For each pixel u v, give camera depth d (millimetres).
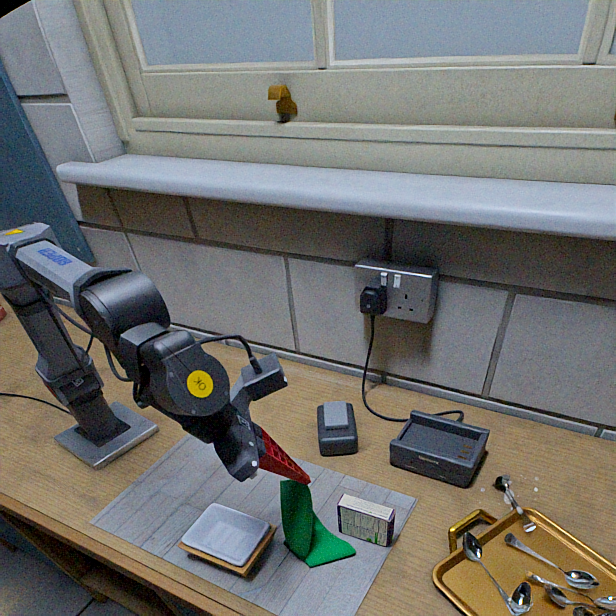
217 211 849
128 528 732
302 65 710
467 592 616
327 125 729
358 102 704
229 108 803
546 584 594
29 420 951
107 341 398
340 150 747
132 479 811
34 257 440
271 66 731
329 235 778
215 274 967
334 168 772
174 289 1062
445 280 743
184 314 1111
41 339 659
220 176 780
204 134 837
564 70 575
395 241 732
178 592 649
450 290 748
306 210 764
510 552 654
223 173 794
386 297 767
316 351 994
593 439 809
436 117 672
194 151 871
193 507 754
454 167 689
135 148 928
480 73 614
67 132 880
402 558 665
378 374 963
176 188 805
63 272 418
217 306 1036
